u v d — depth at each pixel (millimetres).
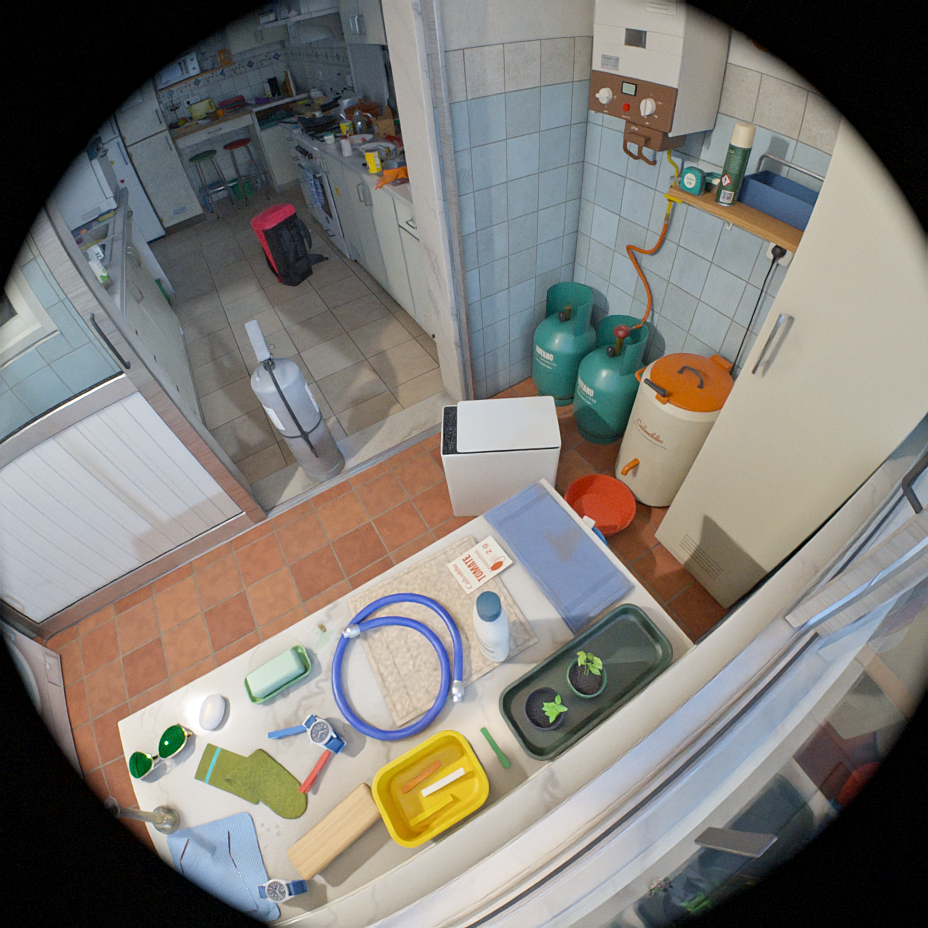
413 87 1228
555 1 1178
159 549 1757
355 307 2988
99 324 1100
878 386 783
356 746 688
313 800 640
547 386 2167
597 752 588
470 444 1572
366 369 2579
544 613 805
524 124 1443
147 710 727
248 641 1651
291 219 2954
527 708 663
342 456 2139
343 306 3008
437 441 2205
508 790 638
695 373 1440
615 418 1923
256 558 1871
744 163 997
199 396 2553
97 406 1239
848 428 881
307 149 2876
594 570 838
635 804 508
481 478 1689
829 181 681
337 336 2801
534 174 1607
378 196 2206
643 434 1607
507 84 1314
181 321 3098
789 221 1015
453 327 1901
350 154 2381
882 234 644
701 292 1525
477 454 1568
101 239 2222
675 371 1508
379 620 794
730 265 1371
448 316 1878
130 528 1606
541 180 1640
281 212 2863
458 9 1082
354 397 2441
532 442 1558
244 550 1898
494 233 1696
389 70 2541
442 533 1887
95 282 1171
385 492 2037
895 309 688
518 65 1284
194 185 4416
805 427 978
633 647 752
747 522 1286
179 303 3268
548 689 667
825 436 940
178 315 3157
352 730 704
